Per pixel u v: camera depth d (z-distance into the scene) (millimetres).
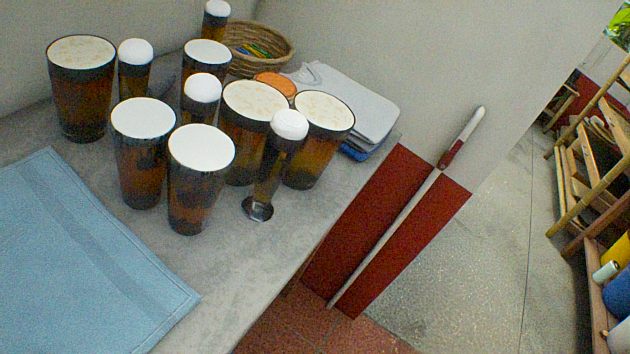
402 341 1509
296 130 476
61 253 414
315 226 626
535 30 733
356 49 958
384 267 1276
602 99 2930
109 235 459
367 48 943
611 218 2112
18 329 332
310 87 822
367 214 1200
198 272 488
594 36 676
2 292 348
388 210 1154
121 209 505
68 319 366
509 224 2432
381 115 846
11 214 415
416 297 1704
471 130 886
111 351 362
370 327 1504
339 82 886
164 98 709
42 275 385
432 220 1095
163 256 483
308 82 838
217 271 500
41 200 449
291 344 1331
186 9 790
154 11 709
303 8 969
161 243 495
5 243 387
